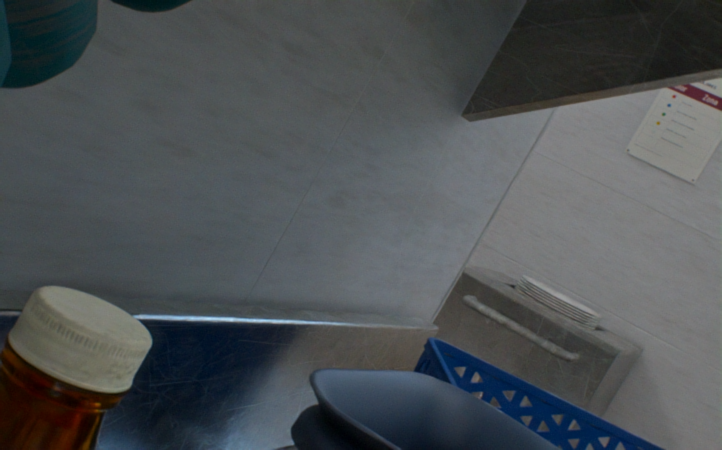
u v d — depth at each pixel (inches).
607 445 27.63
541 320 94.86
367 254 27.56
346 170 23.85
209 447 22.78
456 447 16.01
